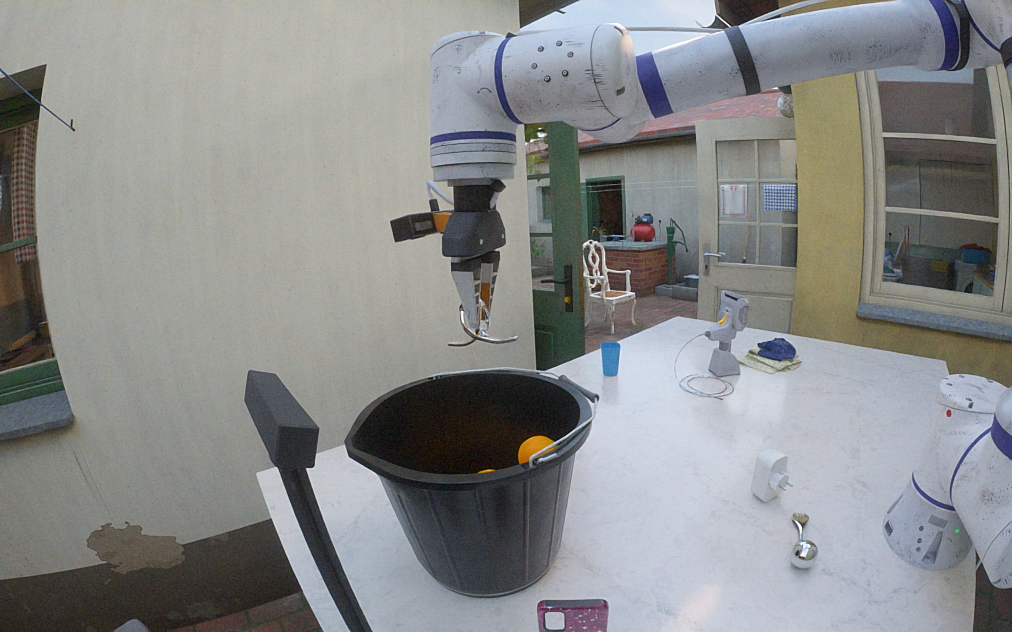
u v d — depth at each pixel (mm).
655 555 593
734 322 1236
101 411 798
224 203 1041
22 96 509
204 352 1048
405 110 1404
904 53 318
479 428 728
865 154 1557
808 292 1895
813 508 625
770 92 7252
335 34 1166
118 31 649
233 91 986
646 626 455
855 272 1687
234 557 1109
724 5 1750
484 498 444
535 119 421
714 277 2905
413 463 657
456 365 1710
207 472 1058
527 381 701
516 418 716
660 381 1293
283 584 1240
